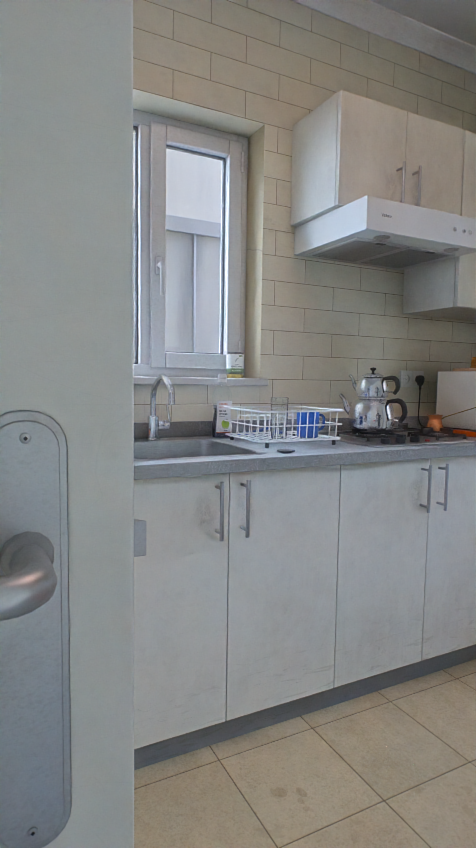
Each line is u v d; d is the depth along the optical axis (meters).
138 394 2.005
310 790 1.471
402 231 1.926
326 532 1.719
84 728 0.301
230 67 2.064
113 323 0.290
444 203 2.196
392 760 1.593
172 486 1.463
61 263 0.275
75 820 0.303
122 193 0.286
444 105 2.576
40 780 0.286
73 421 0.284
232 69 2.068
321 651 1.750
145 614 1.459
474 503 2.030
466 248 2.101
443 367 2.719
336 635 1.774
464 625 2.062
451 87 2.587
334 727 1.741
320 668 1.754
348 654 1.805
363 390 2.017
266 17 2.115
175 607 1.498
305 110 2.230
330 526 1.724
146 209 2.096
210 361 2.251
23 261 0.267
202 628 1.542
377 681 1.945
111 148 0.282
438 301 2.366
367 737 1.695
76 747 0.300
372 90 2.377
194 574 1.516
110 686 0.306
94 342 0.286
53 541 0.279
